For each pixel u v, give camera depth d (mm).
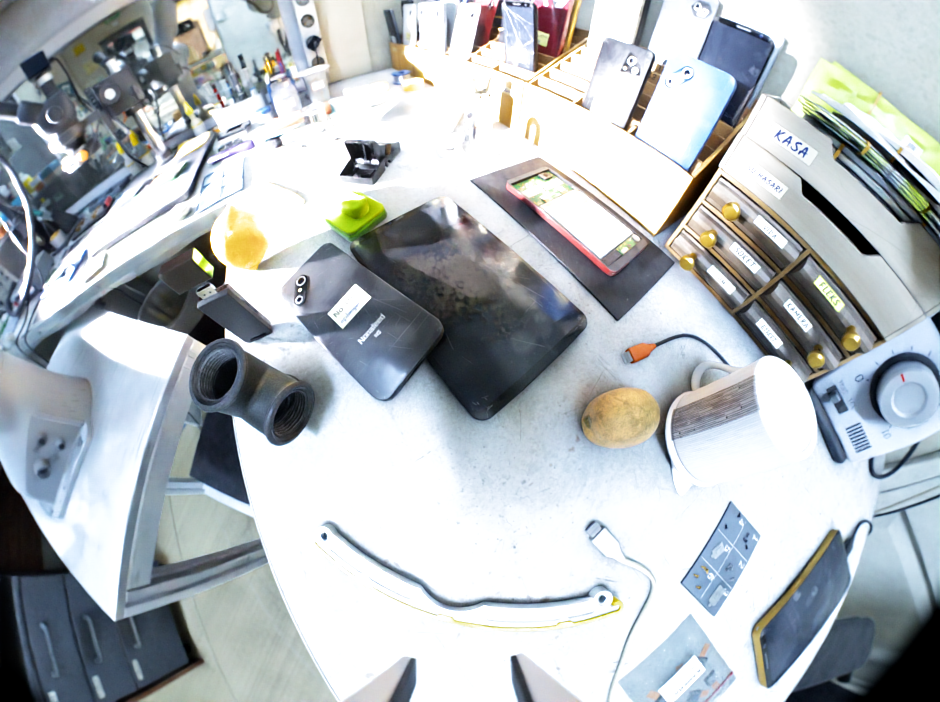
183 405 250
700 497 117
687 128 190
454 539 126
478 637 84
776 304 148
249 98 510
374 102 508
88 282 258
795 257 123
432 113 434
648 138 232
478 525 130
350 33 604
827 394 113
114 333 263
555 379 186
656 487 130
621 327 207
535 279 228
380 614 94
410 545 123
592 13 307
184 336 266
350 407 178
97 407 192
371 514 135
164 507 543
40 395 119
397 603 95
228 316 173
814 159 91
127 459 164
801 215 115
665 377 177
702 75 154
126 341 256
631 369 184
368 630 86
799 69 116
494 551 120
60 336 322
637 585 91
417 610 92
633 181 264
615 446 130
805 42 95
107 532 105
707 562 86
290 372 193
